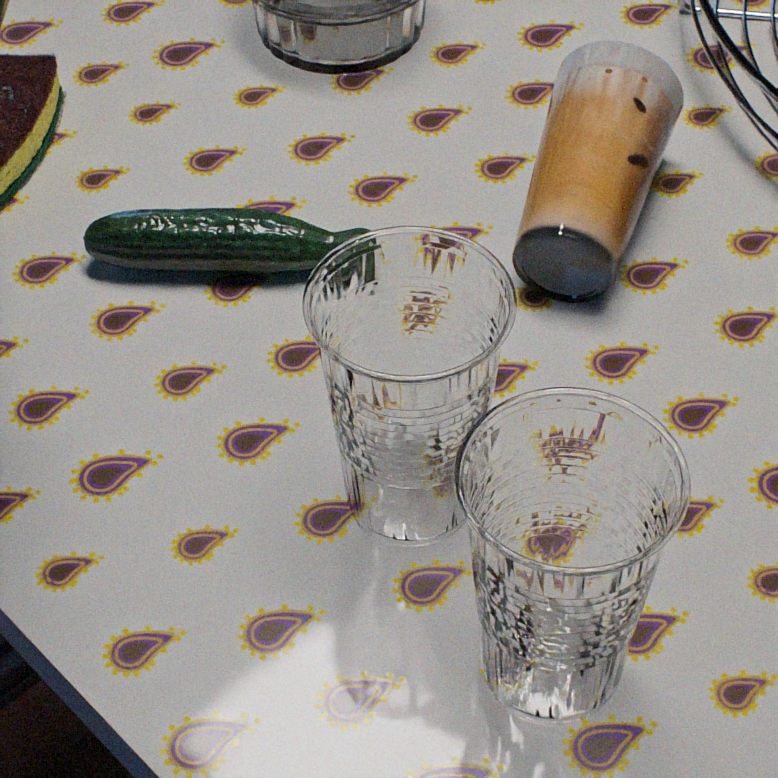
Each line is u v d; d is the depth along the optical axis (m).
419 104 0.842
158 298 0.754
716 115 0.833
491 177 0.805
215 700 0.616
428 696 0.616
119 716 0.612
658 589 0.646
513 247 0.773
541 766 0.596
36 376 0.724
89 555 0.660
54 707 1.544
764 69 0.857
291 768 0.597
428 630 0.635
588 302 0.748
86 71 0.863
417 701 0.614
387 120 0.834
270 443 0.697
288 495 0.679
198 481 0.684
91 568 0.656
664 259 0.766
